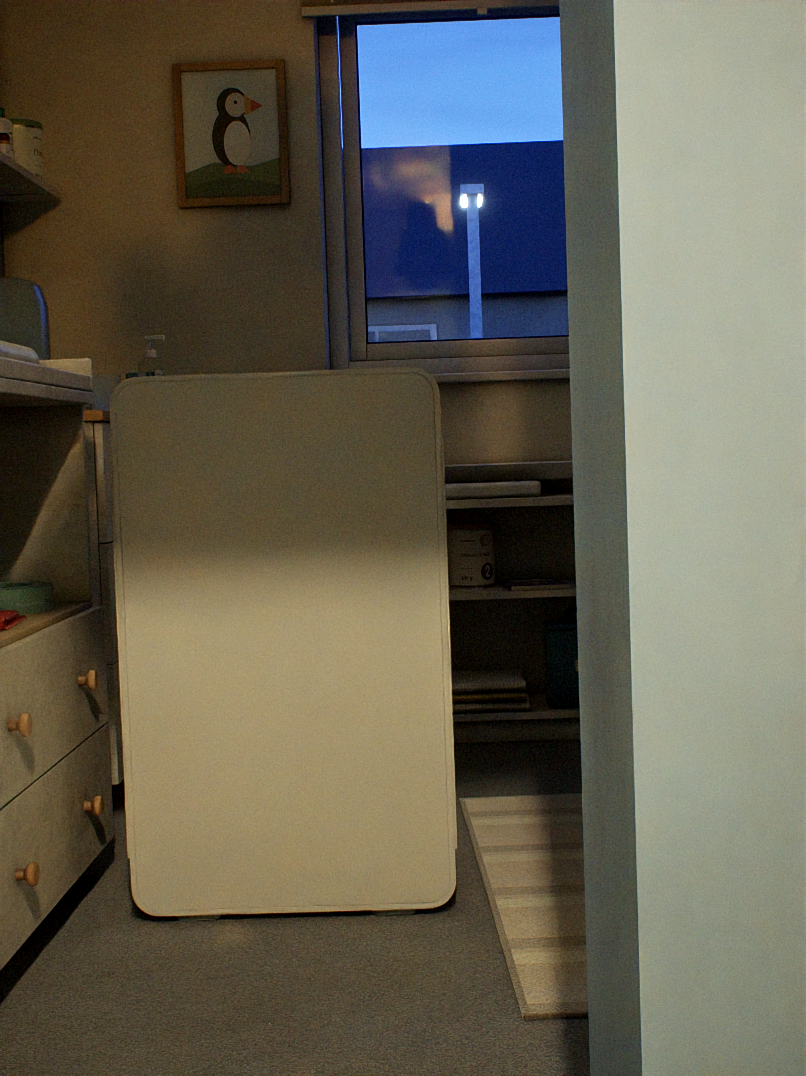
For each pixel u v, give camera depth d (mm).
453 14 4377
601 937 1070
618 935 957
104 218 4237
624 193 829
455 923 2478
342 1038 2008
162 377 2474
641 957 852
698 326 832
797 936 850
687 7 823
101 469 3158
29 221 4242
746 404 834
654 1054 855
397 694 2496
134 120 4220
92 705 2699
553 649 3984
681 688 843
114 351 4257
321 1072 1900
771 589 839
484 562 4062
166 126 4219
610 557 930
